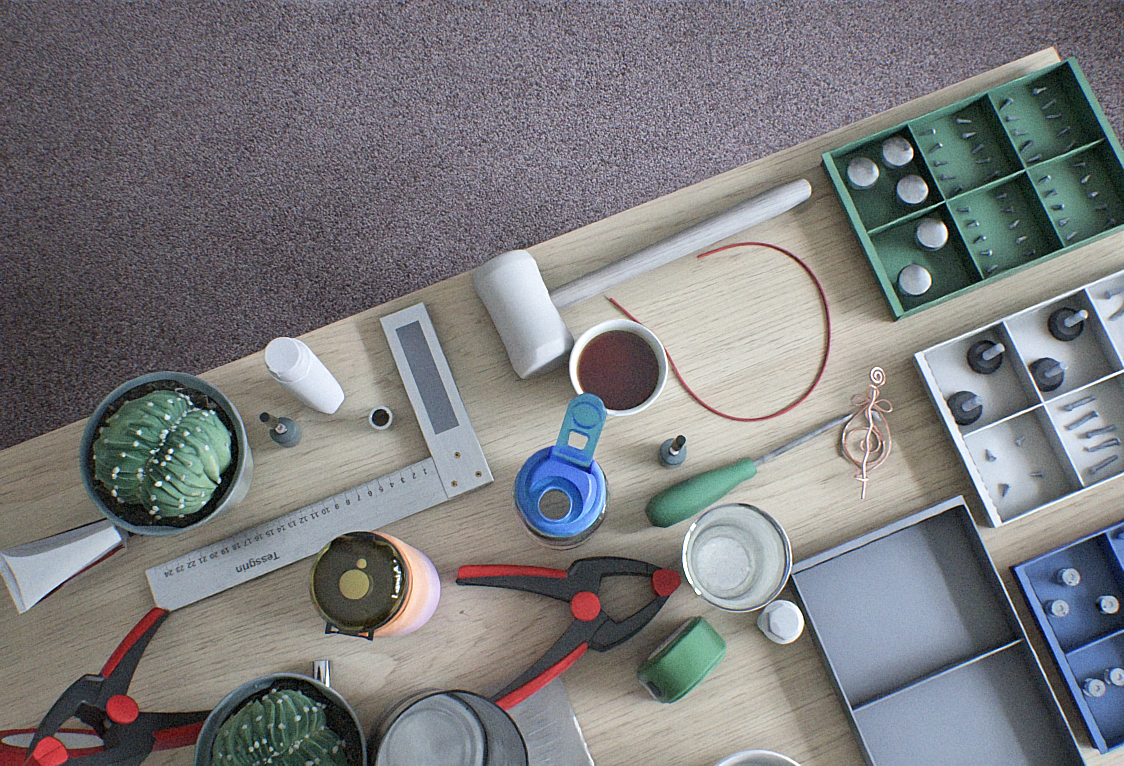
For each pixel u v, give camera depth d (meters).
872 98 1.759
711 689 0.972
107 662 0.900
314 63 1.763
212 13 1.778
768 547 0.926
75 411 1.660
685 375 1.023
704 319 1.033
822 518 1.000
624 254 1.044
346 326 1.029
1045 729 0.966
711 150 1.741
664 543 0.995
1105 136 1.040
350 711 0.870
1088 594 0.987
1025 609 0.987
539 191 1.727
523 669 0.974
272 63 1.763
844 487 1.005
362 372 1.022
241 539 0.986
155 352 1.677
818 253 1.045
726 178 1.058
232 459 0.922
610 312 1.033
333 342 1.026
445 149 1.739
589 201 1.725
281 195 1.723
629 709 0.969
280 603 0.983
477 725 0.960
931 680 0.973
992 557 0.995
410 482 0.996
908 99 1.759
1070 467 0.991
